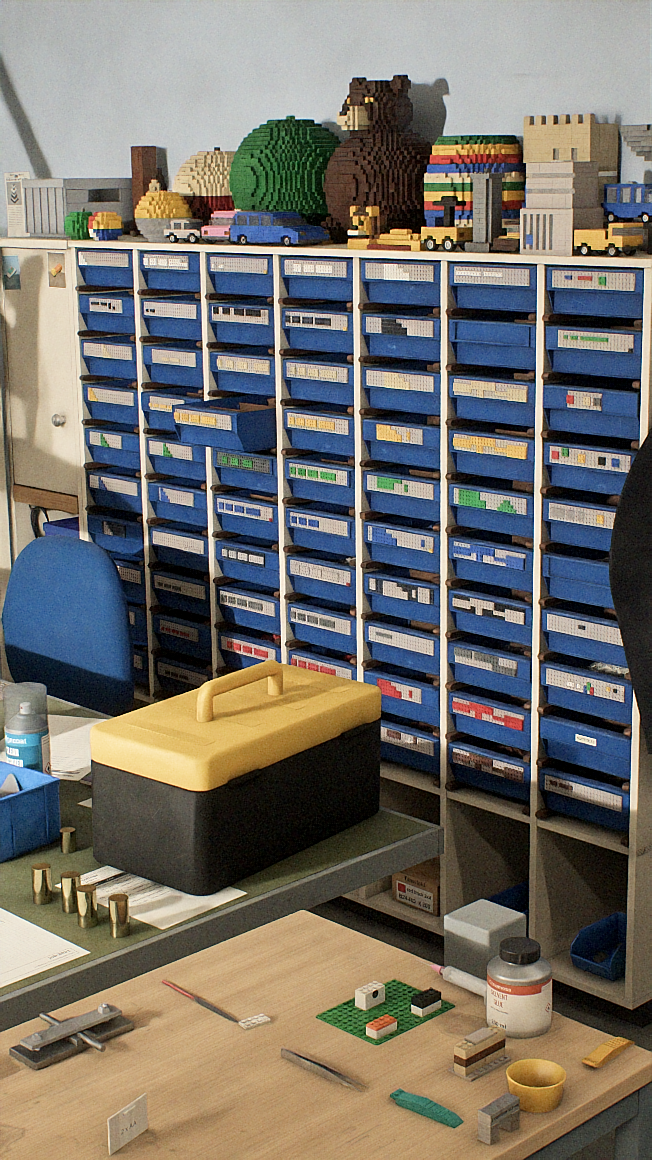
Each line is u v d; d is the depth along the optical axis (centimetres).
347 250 376.3
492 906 239.6
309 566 403.0
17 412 475.8
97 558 394.0
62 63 501.8
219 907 225.8
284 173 407.0
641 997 359.1
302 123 412.9
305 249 385.3
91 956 212.2
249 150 411.7
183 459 429.2
